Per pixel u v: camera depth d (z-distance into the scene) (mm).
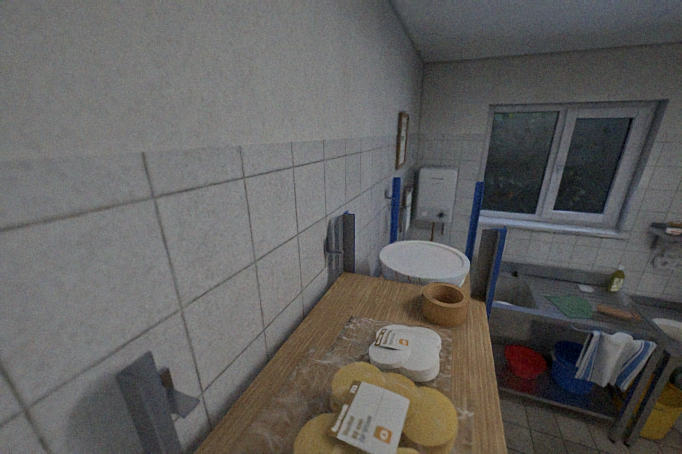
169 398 351
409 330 530
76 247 254
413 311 654
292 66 533
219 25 368
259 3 432
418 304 680
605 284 2112
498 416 413
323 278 795
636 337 1633
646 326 1692
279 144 523
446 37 1515
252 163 460
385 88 1174
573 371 2002
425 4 1119
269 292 551
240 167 435
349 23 754
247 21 413
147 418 272
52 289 241
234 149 419
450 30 1410
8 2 200
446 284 673
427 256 958
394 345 493
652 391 1709
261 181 487
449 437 333
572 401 2002
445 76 2061
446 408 366
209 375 426
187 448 403
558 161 2043
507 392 2274
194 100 347
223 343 447
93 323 273
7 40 201
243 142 435
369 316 636
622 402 1958
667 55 1633
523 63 1878
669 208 1851
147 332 326
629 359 1613
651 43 1629
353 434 324
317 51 613
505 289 2288
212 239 400
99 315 277
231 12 384
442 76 2067
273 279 558
